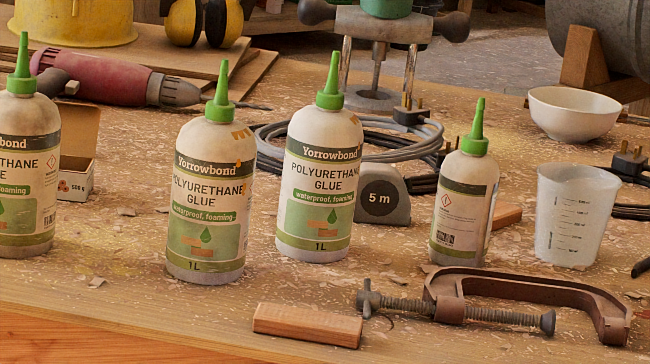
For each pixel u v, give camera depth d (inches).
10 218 58.31
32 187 58.15
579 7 158.38
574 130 85.75
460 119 89.65
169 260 59.25
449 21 88.63
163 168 72.99
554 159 83.55
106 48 90.54
